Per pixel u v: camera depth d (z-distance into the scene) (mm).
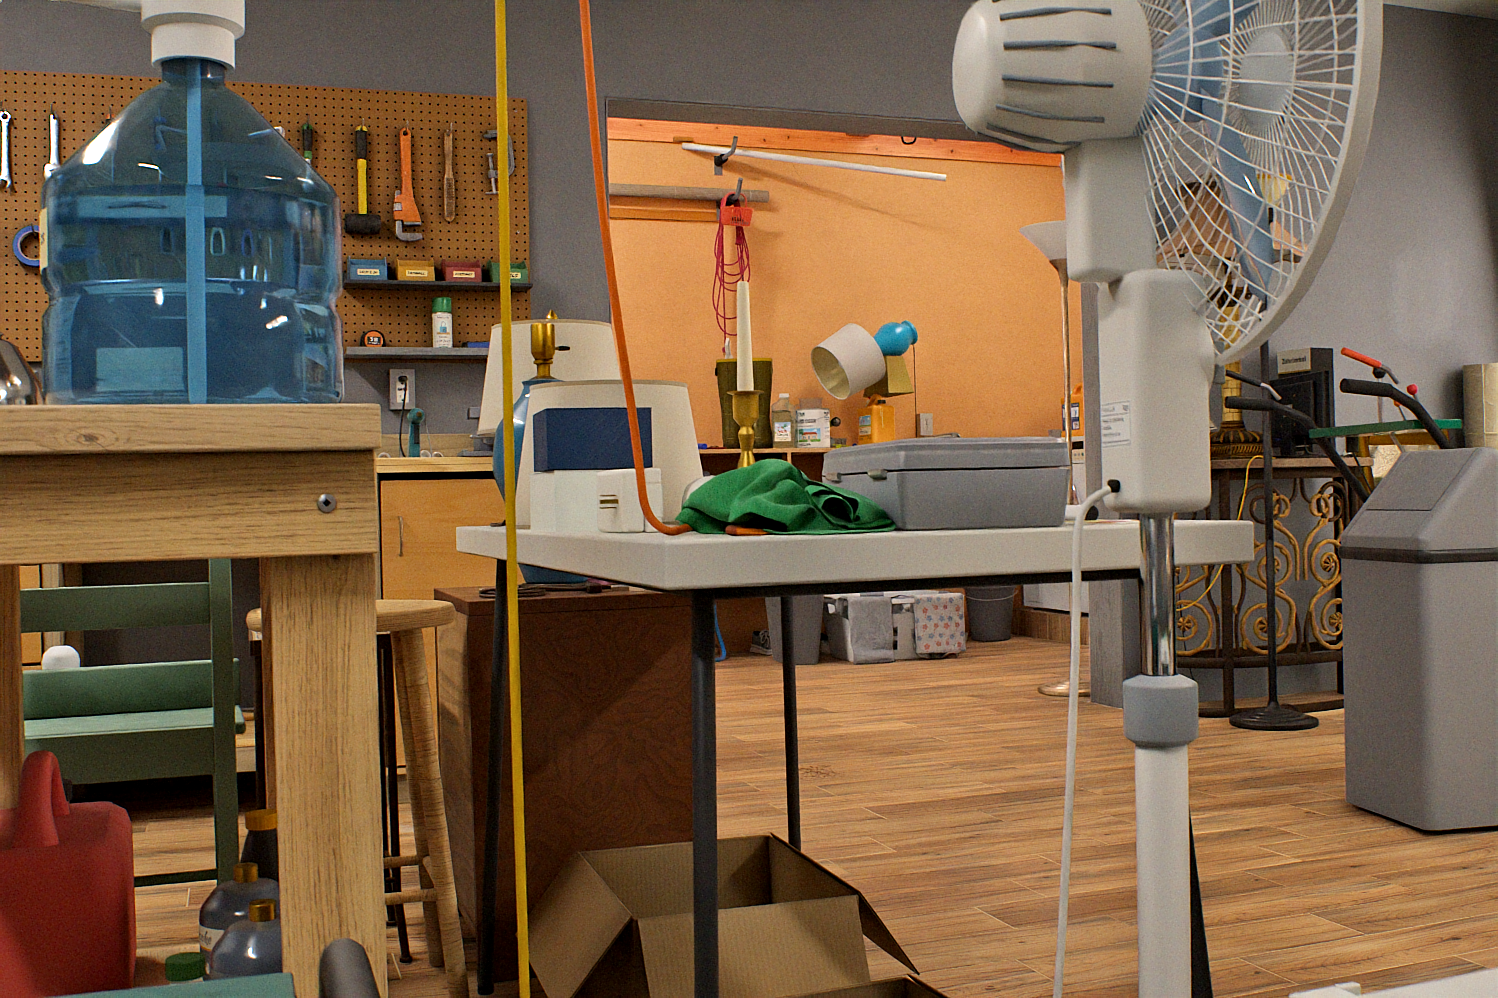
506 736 2375
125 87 4085
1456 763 3158
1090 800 3660
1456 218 5725
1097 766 4112
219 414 1192
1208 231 4861
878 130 5056
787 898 2317
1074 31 1007
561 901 2202
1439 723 3152
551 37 4523
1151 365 1040
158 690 2410
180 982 1297
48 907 1585
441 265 4350
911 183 7910
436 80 4404
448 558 3807
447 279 4263
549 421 1677
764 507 1295
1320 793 3650
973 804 3655
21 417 1141
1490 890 2719
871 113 4881
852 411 7778
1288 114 916
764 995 1924
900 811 3597
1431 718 3151
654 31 4634
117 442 1165
